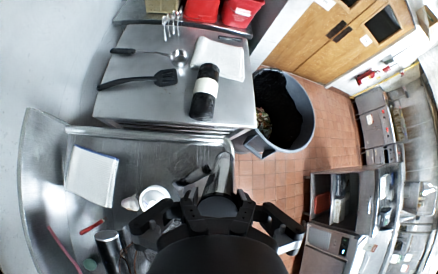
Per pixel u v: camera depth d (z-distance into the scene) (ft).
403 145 5.064
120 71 1.604
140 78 1.578
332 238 3.270
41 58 0.729
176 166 1.771
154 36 1.862
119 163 1.577
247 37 2.753
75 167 1.309
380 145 5.988
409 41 1.958
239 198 0.519
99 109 1.428
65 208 1.141
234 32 2.633
